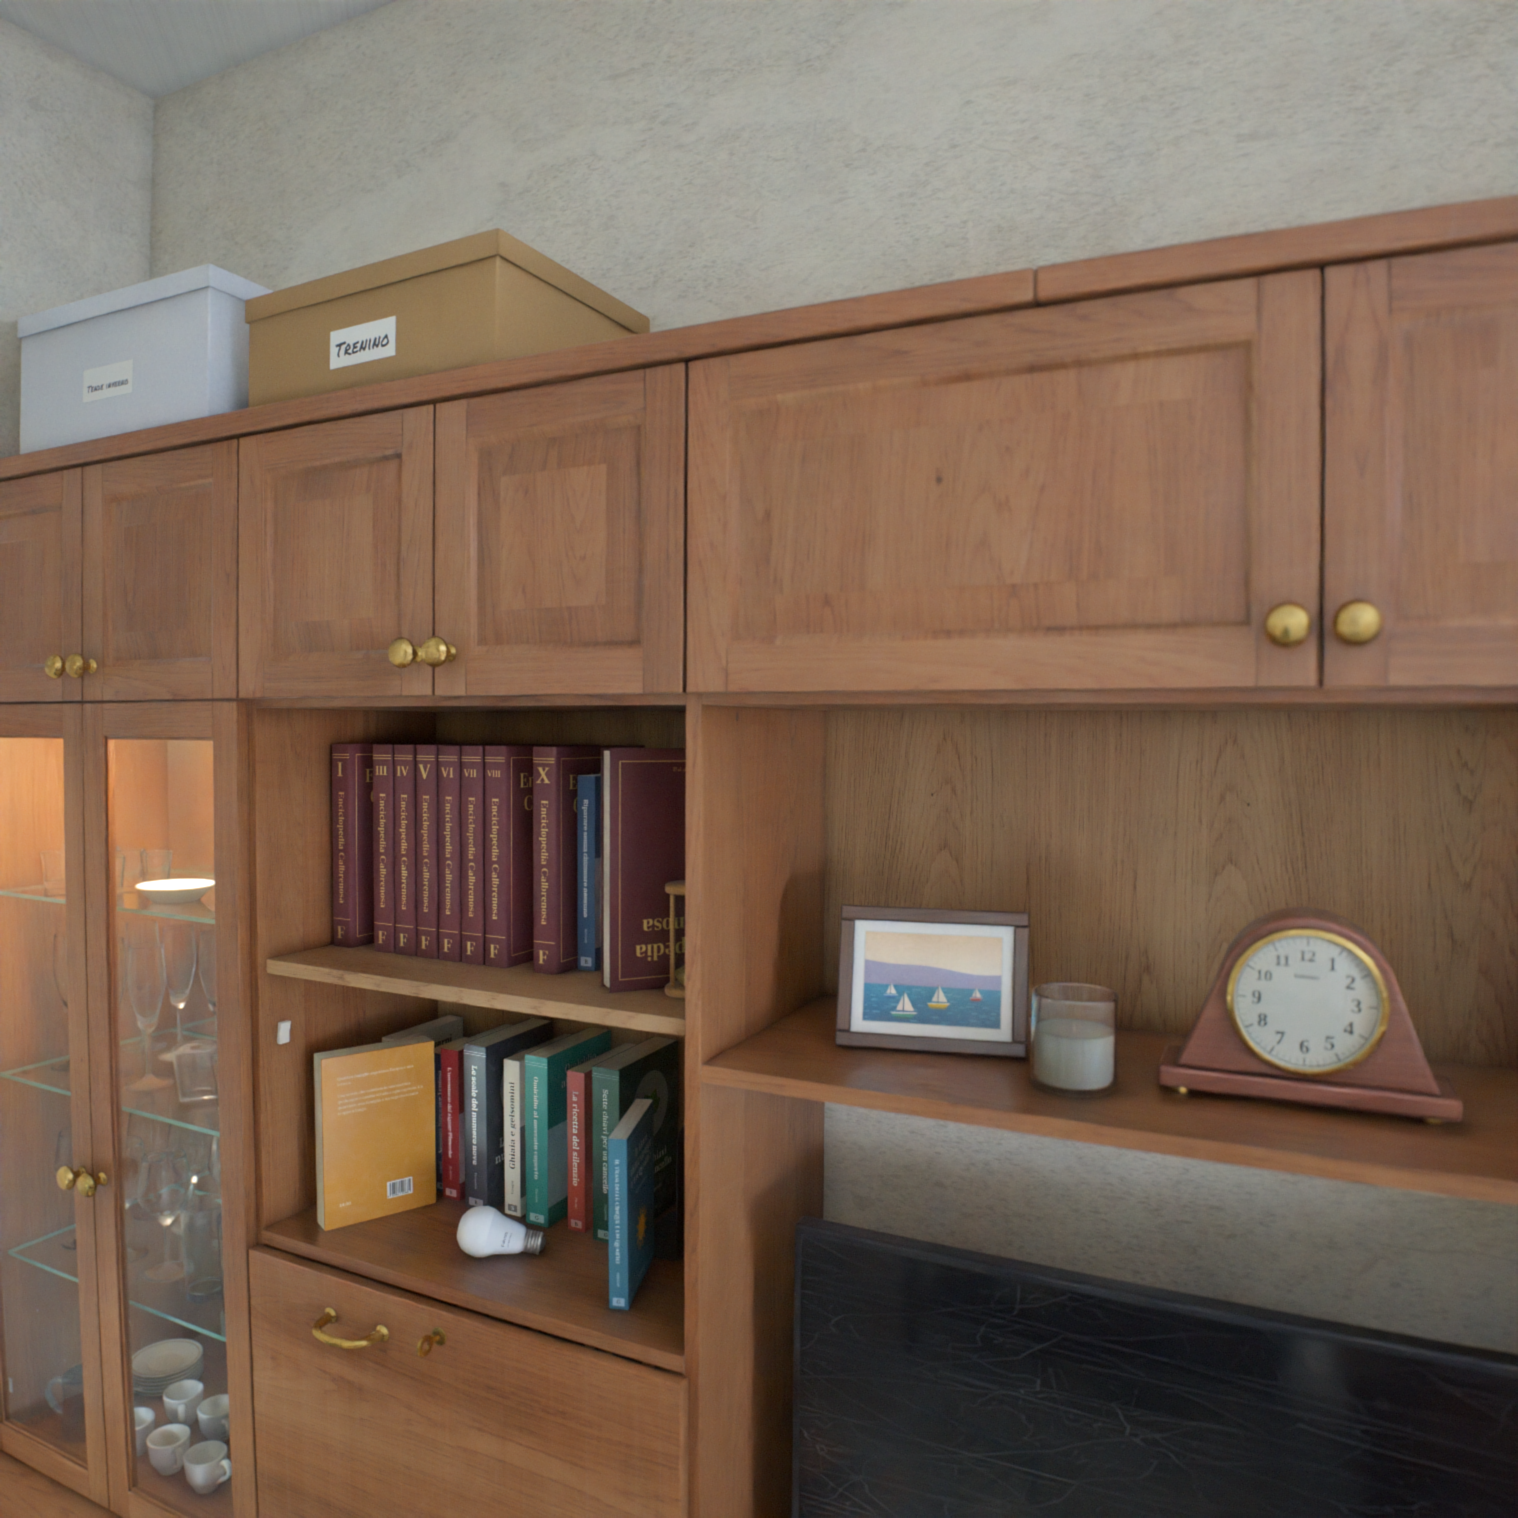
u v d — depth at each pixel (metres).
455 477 1.190
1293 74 1.144
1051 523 0.916
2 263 1.719
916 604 0.972
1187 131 1.192
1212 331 0.856
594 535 1.114
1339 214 1.129
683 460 1.067
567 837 1.331
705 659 1.061
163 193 1.937
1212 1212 1.209
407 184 1.683
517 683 1.159
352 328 1.299
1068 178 1.250
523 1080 1.434
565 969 1.332
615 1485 1.131
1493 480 0.776
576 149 1.545
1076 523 0.907
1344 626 0.793
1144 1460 0.999
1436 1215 1.112
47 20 1.707
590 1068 1.400
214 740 1.369
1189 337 0.864
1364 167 1.117
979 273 1.299
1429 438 0.797
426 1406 1.243
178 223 1.920
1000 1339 1.057
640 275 1.503
